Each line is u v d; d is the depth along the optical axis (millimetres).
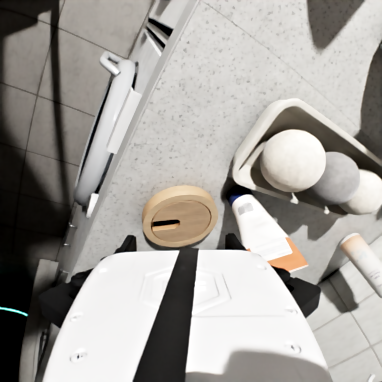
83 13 796
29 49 823
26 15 742
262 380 58
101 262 126
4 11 699
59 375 58
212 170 282
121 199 279
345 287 569
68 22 802
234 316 83
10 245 1459
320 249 492
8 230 1375
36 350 1185
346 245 475
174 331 64
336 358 529
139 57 613
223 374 59
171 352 56
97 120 820
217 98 225
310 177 223
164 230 306
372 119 286
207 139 252
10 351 2658
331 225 436
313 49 211
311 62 220
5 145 1042
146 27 882
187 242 334
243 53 202
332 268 587
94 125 826
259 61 210
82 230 637
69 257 933
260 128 226
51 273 1580
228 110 236
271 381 57
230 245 189
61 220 1424
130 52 931
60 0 745
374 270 417
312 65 222
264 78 222
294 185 230
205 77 209
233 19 182
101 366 61
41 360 602
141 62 549
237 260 129
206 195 291
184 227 311
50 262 1636
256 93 230
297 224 404
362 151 278
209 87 216
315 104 253
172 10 419
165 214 287
